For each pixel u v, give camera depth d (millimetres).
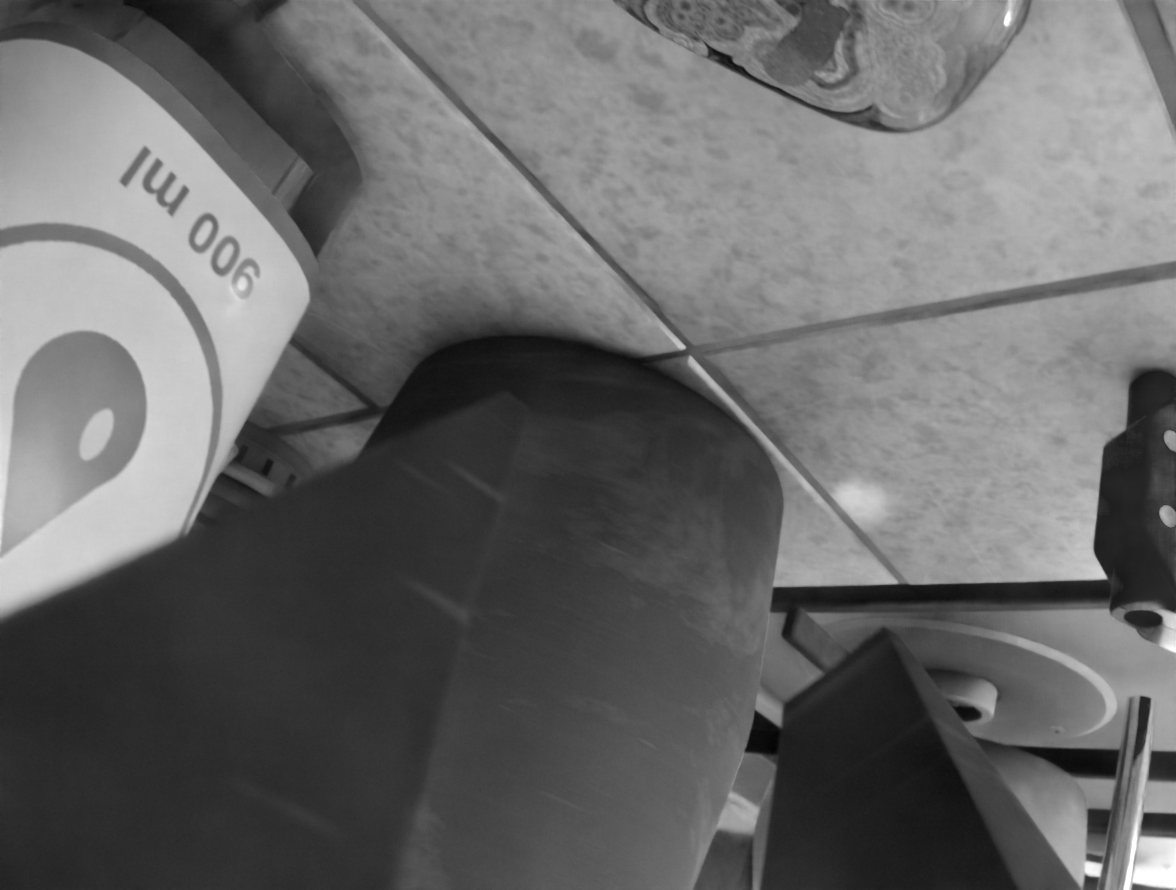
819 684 74
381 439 234
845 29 117
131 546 153
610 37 157
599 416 218
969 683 423
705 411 229
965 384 202
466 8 160
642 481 214
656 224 191
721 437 229
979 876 54
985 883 54
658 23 127
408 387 245
